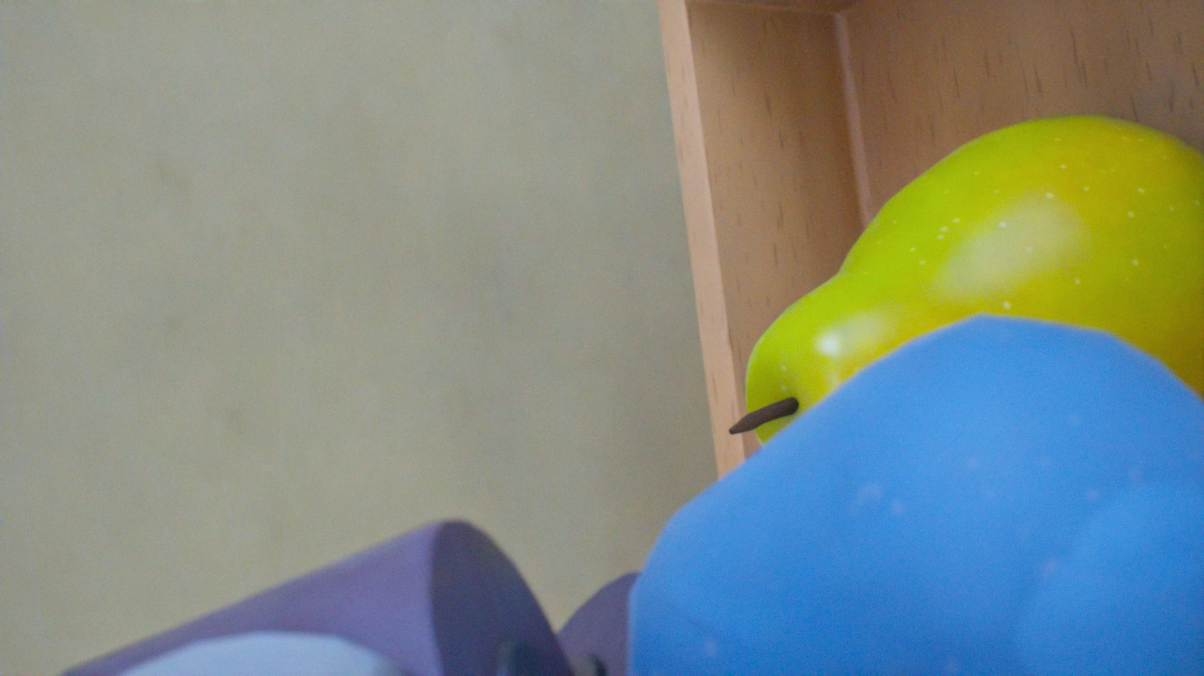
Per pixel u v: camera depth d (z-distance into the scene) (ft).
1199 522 0.167
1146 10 0.839
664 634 0.200
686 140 0.955
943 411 0.175
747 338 0.945
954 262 0.671
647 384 1.145
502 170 1.096
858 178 1.019
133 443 0.916
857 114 1.021
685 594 0.200
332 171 1.018
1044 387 0.175
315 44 1.023
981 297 0.660
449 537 0.186
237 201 0.976
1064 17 0.883
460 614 0.178
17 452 0.876
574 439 1.100
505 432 1.068
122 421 0.914
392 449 1.015
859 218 1.016
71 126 0.920
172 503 0.925
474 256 1.073
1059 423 0.171
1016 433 0.170
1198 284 0.680
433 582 0.174
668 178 1.184
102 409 0.908
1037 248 0.671
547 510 1.079
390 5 1.061
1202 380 0.683
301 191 1.003
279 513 0.964
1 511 0.867
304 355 0.988
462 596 0.182
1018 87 0.913
